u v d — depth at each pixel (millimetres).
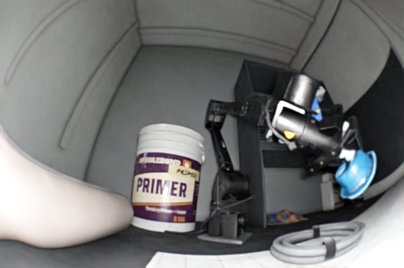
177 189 473
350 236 102
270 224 566
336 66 917
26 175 53
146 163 497
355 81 722
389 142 386
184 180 499
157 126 540
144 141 545
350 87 789
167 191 457
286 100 214
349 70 768
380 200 226
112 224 197
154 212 422
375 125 545
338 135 159
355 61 673
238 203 369
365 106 642
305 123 208
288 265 134
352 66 722
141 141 549
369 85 572
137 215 427
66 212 94
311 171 231
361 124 692
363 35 455
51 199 78
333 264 79
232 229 337
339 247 95
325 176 803
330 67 998
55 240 63
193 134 573
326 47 997
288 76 211
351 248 81
